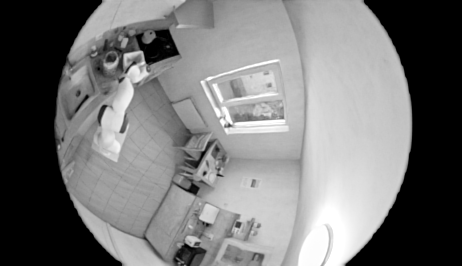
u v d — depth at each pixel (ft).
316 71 1.786
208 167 6.556
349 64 0.577
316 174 2.172
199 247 3.238
